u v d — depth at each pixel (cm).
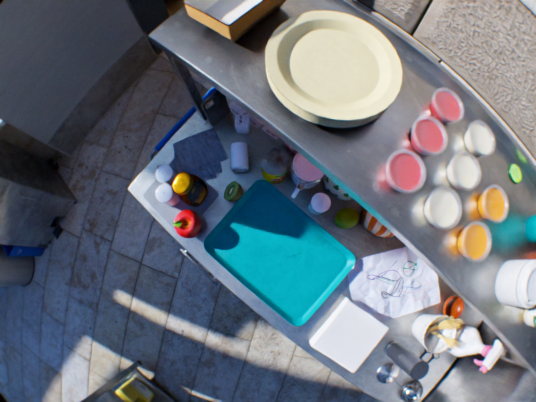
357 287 82.5
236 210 86.0
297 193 79.4
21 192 119.3
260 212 86.1
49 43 105.9
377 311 81.2
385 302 81.6
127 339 163.2
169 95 190.7
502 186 43.6
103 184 180.5
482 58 39.9
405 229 42.5
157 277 170.5
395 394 76.0
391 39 47.4
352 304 77.7
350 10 48.0
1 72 88.0
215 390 158.1
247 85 46.5
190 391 157.7
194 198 78.0
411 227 42.6
